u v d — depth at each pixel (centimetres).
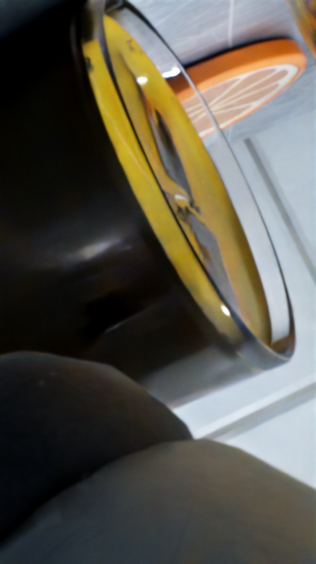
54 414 6.1
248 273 30.5
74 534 5.5
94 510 5.5
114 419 6.2
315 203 55.7
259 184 55.4
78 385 6.3
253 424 53.6
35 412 6.1
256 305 29.8
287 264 55.0
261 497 5.6
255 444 53.4
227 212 31.3
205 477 5.7
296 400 54.0
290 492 5.8
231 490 5.6
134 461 5.8
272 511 5.5
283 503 5.6
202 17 32.7
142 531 5.4
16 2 25.5
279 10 35.5
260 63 37.3
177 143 29.9
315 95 50.7
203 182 30.6
